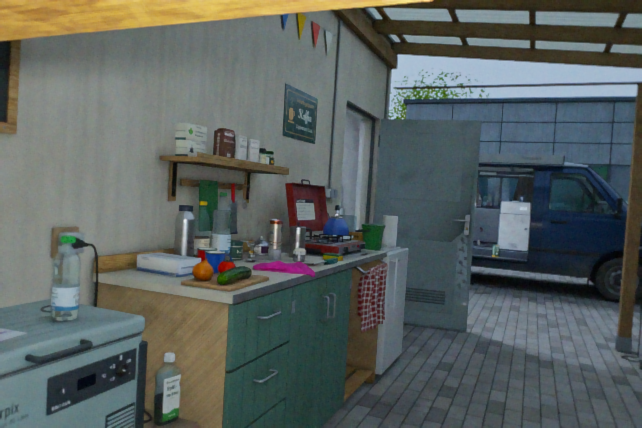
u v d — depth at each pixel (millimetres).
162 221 2176
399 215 4922
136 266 2014
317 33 3479
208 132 2435
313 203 3260
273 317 1878
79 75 1732
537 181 7312
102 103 1832
